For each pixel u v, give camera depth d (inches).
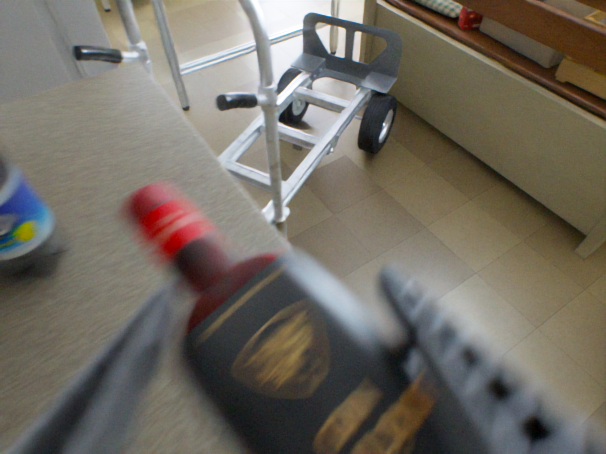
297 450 4.05
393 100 68.66
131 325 4.39
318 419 4.17
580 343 51.81
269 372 4.41
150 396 14.46
